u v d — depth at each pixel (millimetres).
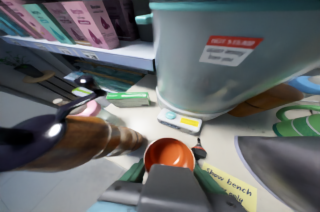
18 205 711
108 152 96
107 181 789
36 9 200
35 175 834
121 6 203
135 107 278
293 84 189
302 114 243
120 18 225
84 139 62
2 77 894
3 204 718
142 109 272
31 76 906
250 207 139
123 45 251
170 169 59
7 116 692
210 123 234
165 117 190
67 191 755
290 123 188
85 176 817
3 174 847
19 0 212
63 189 764
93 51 227
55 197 734
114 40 226
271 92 158
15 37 363
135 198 53
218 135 213
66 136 53
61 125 54
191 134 217
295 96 150
